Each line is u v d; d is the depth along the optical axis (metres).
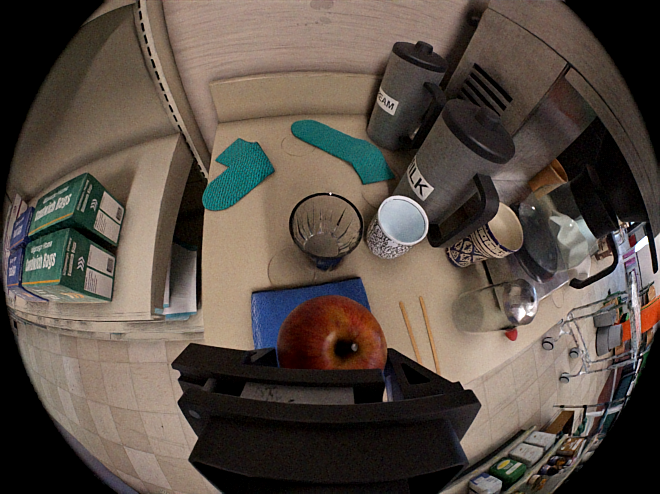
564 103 0.172
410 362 0.111
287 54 0.326
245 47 0.291
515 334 0.289
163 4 0.144
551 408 0.983
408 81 0.291
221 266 0.299
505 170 0.339
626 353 0.475
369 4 0.248
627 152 0.073
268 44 0.298
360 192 0.382
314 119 0.447
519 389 1.063
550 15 0.074
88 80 0.154
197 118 0.402
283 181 0.370
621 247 2.235
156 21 0.155
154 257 0.262
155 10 0.135
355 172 0.398
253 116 0.422
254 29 0.263
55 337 0.690
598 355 1.180
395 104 0.338
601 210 0.156
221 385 0.074
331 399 0.064
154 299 0.246
